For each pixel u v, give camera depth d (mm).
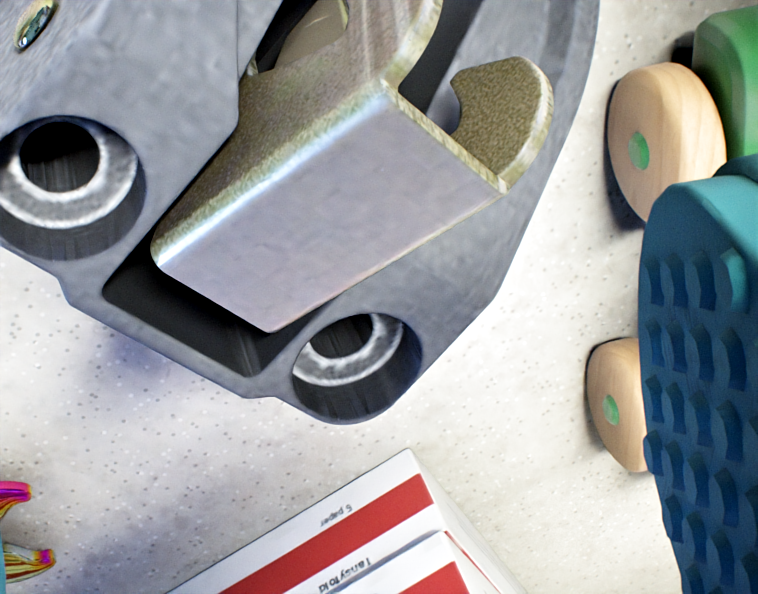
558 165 223
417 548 240
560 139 146
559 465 285
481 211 141
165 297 144
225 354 144
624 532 312
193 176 122
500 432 271
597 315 253
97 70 111
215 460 254
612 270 245
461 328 146
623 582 329
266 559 268
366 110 106
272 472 261
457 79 130
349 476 268
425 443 267
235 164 121
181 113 117
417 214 118
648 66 201
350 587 244
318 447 259
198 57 115
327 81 113
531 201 145
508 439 274
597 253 241
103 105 114
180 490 258
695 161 190
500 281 145
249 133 121
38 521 253
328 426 255
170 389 237
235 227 121
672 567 331
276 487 265
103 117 115
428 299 142
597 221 235
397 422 260
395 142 109
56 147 139
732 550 53
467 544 256
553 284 244
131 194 129
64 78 111
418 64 148
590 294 248
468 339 248
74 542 260
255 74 131
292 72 120
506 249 145
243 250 125
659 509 309
